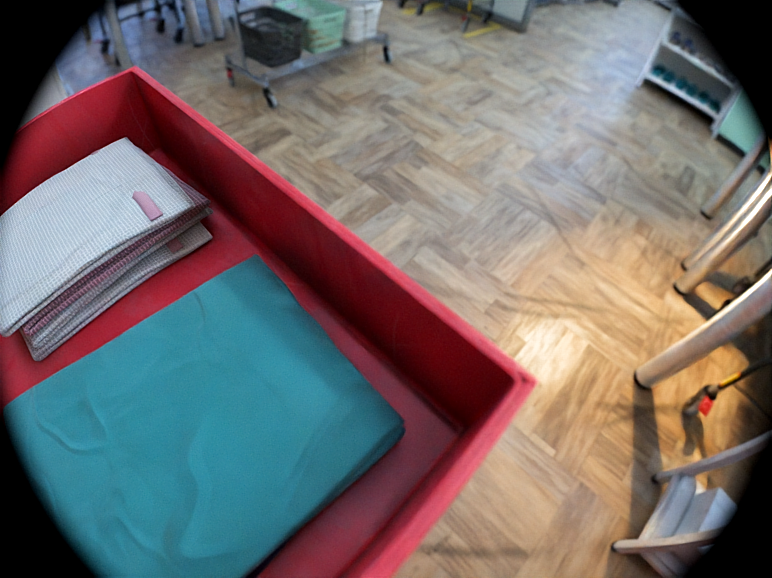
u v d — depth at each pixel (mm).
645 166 2022
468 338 193
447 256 1465
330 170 1711
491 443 163
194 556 174
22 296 234
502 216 1630
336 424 223
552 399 1154
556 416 1122
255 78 1918
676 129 2394
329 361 247
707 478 1023
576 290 1422
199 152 330
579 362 1239
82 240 269
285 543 212
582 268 1494
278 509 193
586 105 2393
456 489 150
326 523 224
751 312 783
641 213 1754
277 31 1745
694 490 865
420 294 207
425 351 238
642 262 1551
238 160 272
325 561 211
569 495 987
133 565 166
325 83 2206
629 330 1334
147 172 317
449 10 3337
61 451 195
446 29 2983
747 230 1118
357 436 220
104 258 270
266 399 228
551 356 1244
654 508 970
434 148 1886
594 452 1063
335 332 303
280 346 250
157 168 323
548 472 1022
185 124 313
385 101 2128
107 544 170
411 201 1634
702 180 2032
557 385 1183
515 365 186
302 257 297
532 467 1028
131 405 218
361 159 1779
